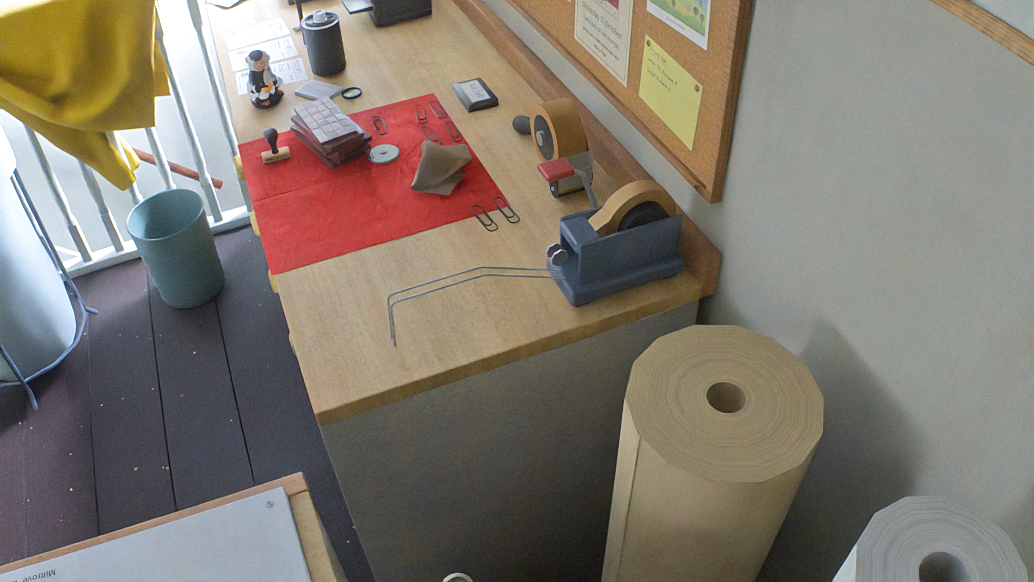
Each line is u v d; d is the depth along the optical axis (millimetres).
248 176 1378
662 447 809
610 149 1306
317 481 1957
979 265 673
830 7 756
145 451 2029
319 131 1368
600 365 1177
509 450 1232
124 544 832
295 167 1390
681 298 1146
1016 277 634
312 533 862
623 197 1068
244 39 1777
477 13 1724
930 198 710
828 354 946
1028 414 657
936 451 797
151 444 2045
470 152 1398
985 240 658
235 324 2353
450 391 1081
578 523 1492
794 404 839
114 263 2567
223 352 2274
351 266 1200
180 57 3171
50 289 2090
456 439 1159
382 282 1173
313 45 1555
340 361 1067
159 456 2017
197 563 816
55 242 3473
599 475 1397
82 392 2179
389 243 1234
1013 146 596
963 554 595
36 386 2199
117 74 2142
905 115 708
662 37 1062
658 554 923
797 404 839
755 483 776
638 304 1122
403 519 1248
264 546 831
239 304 2414
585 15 1256
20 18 1918
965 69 619
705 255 1116
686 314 1178
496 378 1101
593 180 1329
